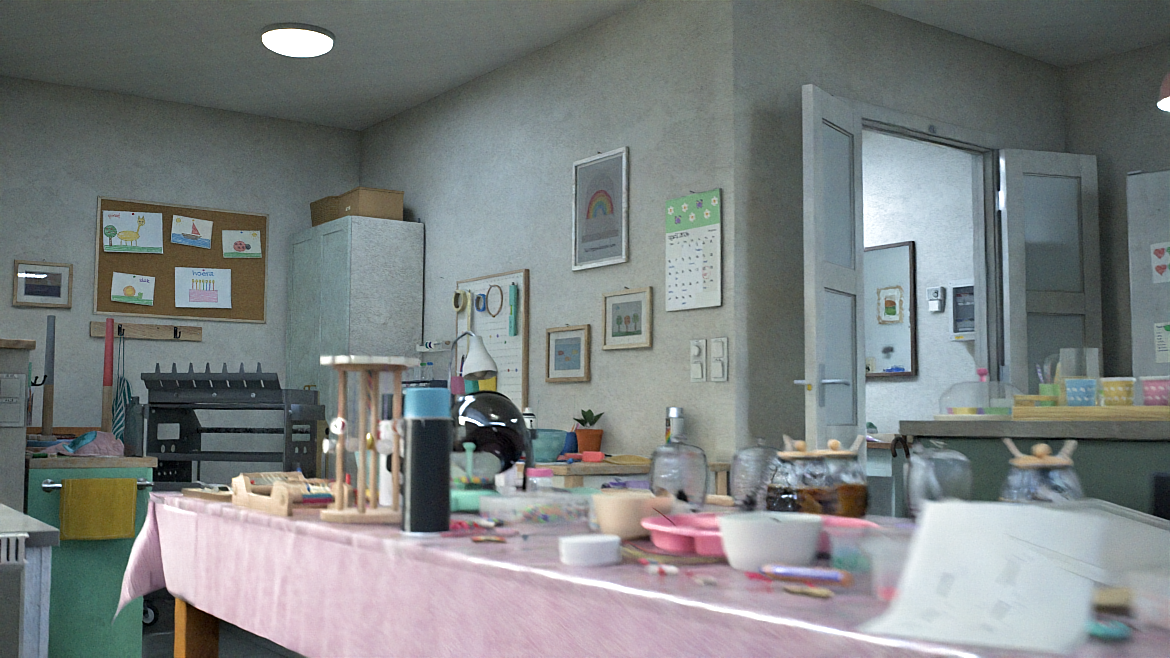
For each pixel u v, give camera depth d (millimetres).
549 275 5037
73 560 3447
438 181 5897
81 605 3452
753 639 958
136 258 5915
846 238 4285
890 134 4709
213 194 6176
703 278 4204
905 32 4729
